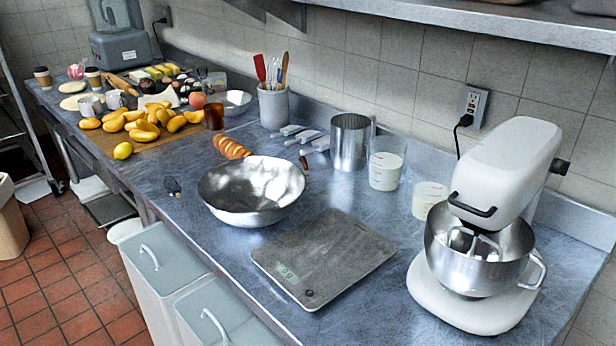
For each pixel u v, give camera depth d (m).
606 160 0.963
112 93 1.854
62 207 2.733
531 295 0.867
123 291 2.106
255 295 0.914
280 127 1.636
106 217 2.270
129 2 2.228
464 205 0.700
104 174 1.602
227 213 1.007
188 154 1.470
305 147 1.505
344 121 1.395
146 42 2.280
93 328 1.917
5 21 2.887
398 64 1.290
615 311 1.077
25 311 2.008
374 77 1.380
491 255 0.904
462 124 1.126
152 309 1.339
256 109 1.812
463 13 0.779
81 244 2.417
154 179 1.331
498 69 1.068
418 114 1.303
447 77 1.182
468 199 0.725
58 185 2.818
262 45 1.770
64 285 2.147
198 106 1.781
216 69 2.088
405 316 0.861
